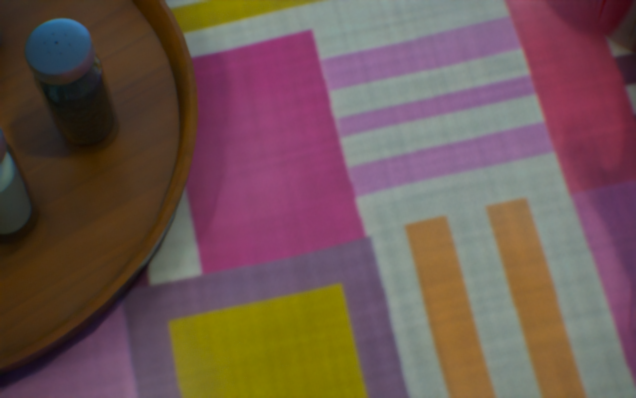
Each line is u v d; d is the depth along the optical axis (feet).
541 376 2.727
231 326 2.808
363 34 3.118
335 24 3.135
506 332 2.773
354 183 2.945
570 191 2.911
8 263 2.850
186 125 2.918
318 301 2.824
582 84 3.030
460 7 3.139
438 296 2.816
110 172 2.937
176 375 2.765
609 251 2.844
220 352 2.783
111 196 2.911
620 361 2.733
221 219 2.921
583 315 2.782
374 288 2.831
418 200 2.919
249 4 3.172
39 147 2.974
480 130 2.990
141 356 2.787
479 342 2.766
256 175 2.965
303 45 3.113
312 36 3.123
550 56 3.068
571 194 2.908
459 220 2.893
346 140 2.994
